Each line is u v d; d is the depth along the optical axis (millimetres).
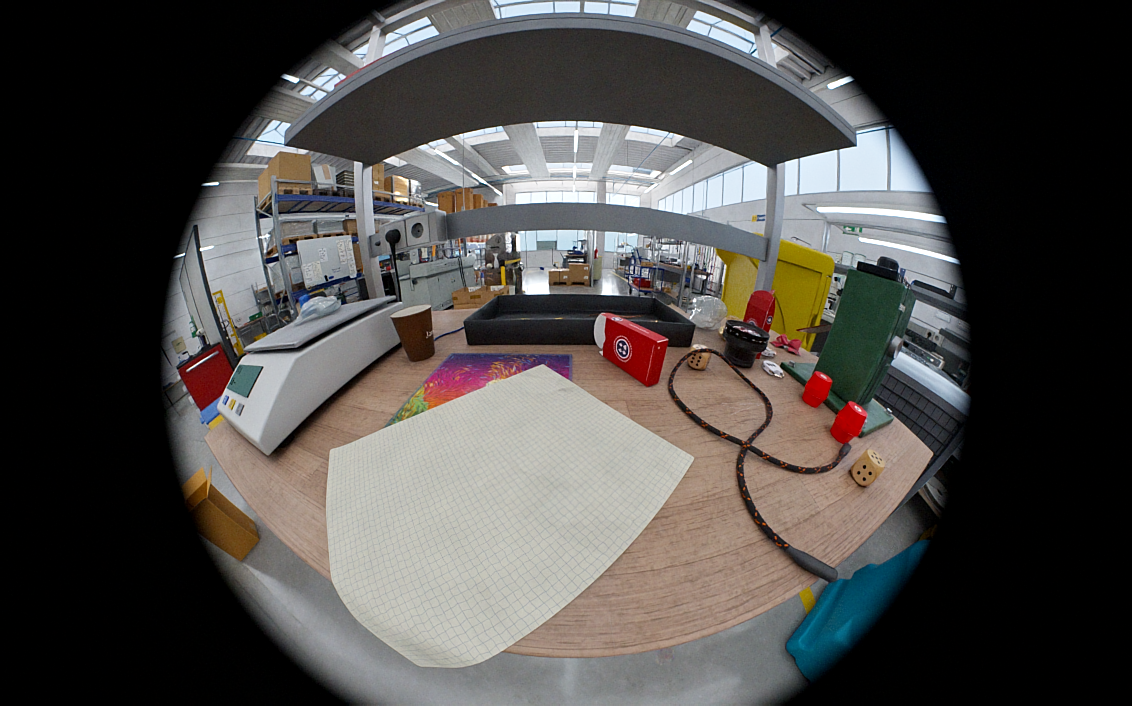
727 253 1526
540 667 313
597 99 251
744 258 1243
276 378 128
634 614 69
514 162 8095
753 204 3709
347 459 138
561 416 211
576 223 455
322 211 2834
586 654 52
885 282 100
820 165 1536
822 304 841
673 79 159
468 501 129
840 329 190
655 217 437
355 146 233
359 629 256
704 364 281
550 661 334
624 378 276
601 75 181
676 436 187
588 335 355
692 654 294
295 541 60
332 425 172
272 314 3327
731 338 291
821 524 79
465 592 76
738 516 110
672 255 4125
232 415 92
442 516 115
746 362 290
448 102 214
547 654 52
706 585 75
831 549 59
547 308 540
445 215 434
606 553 102
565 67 165
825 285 788
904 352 240
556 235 12138
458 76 153
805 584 50
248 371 129
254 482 75
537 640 58
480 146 5985
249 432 88
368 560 75
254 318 2615
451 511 120
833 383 205
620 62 145
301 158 1334
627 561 97
